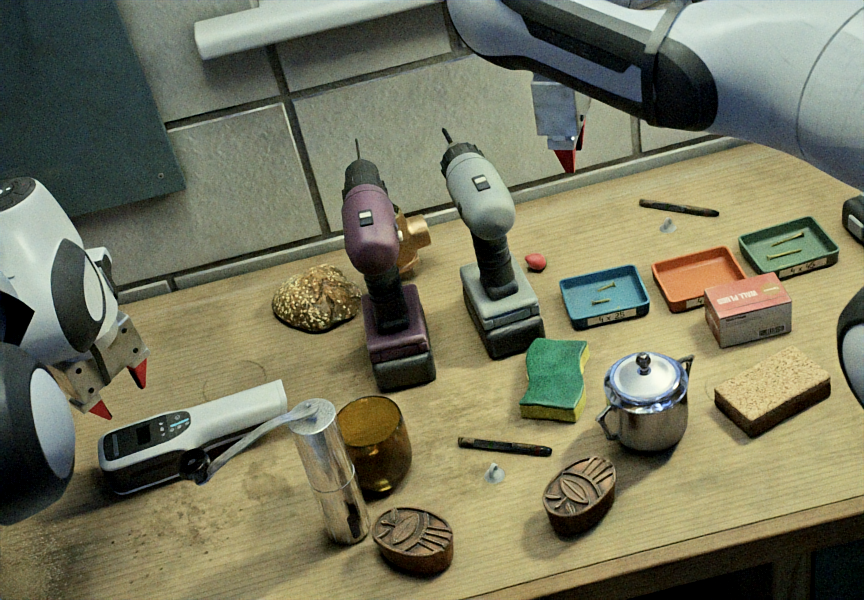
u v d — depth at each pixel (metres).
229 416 1.385
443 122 1.599
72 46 1.423
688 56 0.717
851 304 0.652
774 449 1.293
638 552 1.224
